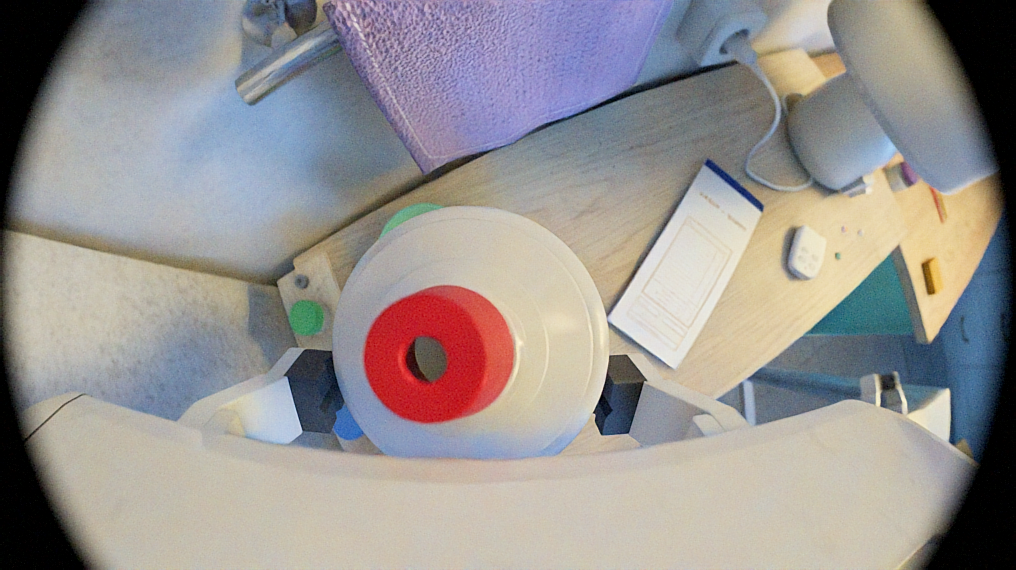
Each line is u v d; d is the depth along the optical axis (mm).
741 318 318
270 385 70
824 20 313
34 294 91
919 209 363
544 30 159
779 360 1058
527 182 344
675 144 343
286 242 339
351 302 81
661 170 340
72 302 118
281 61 111
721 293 316
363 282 81
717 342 316
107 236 162
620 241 333
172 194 181
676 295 318
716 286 317
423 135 203
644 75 346
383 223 347
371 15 108
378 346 51
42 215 103
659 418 81
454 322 51
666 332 314
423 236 81
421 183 377
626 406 87
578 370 76
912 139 153
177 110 132
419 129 194
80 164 106
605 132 347
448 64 152
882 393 407
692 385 313
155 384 168
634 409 87
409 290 72
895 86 144
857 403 55
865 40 152
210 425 52
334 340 85
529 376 73
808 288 316
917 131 145
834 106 250
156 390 167
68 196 112
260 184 236
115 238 169
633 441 310
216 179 200
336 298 271
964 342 825
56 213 111
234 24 113
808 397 1031
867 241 317
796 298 316
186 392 194
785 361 1056
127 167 135
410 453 76
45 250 103
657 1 155
